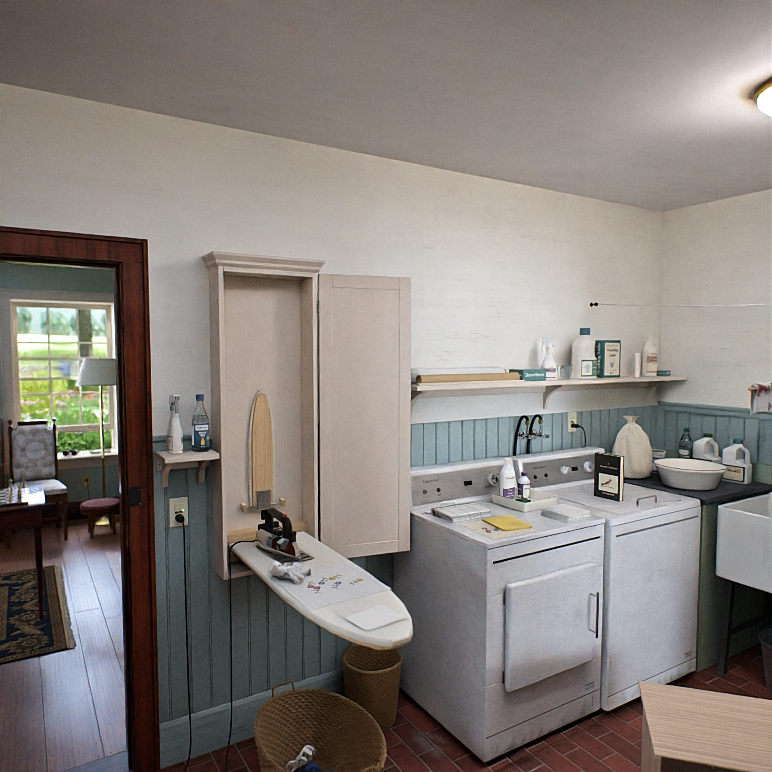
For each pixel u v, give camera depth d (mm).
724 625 3041
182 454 2248
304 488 2614
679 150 2668
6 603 3908
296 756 2409
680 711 1922
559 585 2486
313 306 2480
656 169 2949
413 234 2878
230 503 2474
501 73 1925
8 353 5504
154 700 2344
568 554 2556
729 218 3502
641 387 3845
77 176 2129
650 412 3909
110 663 3177
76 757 2445
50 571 4472
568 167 2918
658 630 2870
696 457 3564
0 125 2003
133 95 2094
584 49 1771
